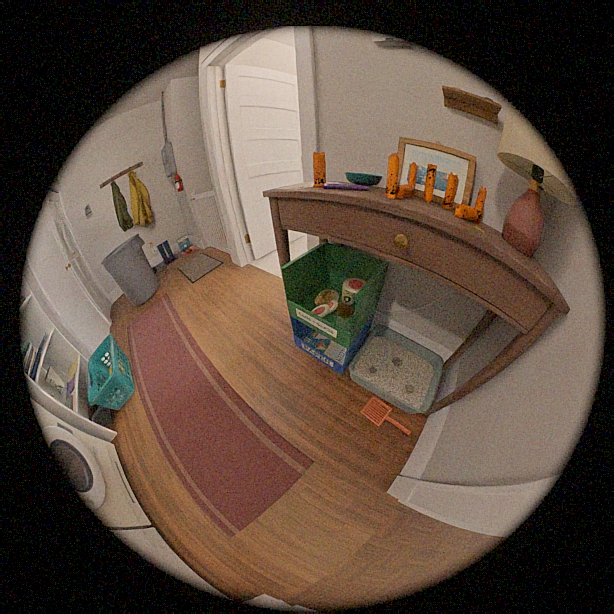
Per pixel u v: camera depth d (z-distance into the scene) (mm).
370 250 400
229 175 998
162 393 761
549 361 126
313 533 348
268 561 215
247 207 1278
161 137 885
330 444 638
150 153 939
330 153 511
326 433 673
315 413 739
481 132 132
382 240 360
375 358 864
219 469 533
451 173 253
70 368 386
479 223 296
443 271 304
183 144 995
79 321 580
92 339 714
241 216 1321
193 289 1437
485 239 195
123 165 719
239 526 342
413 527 295
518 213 161
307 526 375
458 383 583
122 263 968
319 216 422
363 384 777
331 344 968
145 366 875
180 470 484
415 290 700
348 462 577
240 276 1504
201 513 352
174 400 743
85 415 432
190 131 927
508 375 274
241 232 1399
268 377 868
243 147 891
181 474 470
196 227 1860
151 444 540
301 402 777
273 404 771
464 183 289
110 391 538
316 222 441
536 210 109
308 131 458
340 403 765
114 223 1094
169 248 1851
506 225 213
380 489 472
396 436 629
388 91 196
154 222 1639
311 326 739
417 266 344
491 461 162
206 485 464
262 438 653
